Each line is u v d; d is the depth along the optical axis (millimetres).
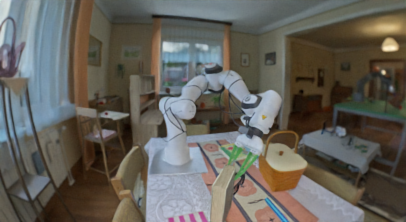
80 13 1455
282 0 2445
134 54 3478
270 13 3109
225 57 3983
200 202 552
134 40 3462
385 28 2271
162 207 507
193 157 933
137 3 2703
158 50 3497
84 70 1725
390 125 2634
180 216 464
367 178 1174
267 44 4041
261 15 3280
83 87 1724
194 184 678
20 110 798
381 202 702
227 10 3150
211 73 958
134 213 498
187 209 508
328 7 2157
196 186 663
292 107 5014
